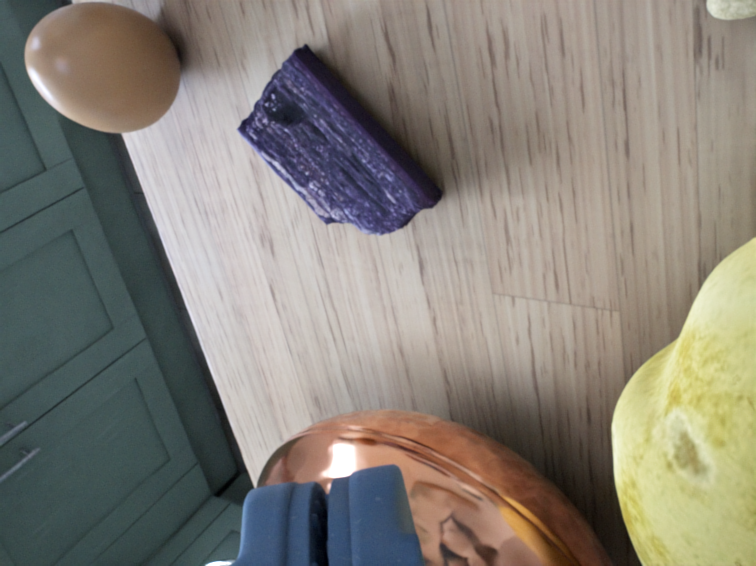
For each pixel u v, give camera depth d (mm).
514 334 268
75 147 1818
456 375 294
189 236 341
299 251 307
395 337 302
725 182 204
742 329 151
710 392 155
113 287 1870
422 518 240
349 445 260
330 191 254
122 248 1951
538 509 243
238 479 2333
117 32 255
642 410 177
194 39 281
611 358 251
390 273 286
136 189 1946
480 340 278
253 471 413
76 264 1793
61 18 250
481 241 256
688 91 197
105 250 1841
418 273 278
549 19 207
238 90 282
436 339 290
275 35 260
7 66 1607
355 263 293
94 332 1850
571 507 259
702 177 206
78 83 251
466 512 238
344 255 294
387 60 241
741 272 159
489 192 245
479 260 260
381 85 247
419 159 253
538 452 290
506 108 227
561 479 291
